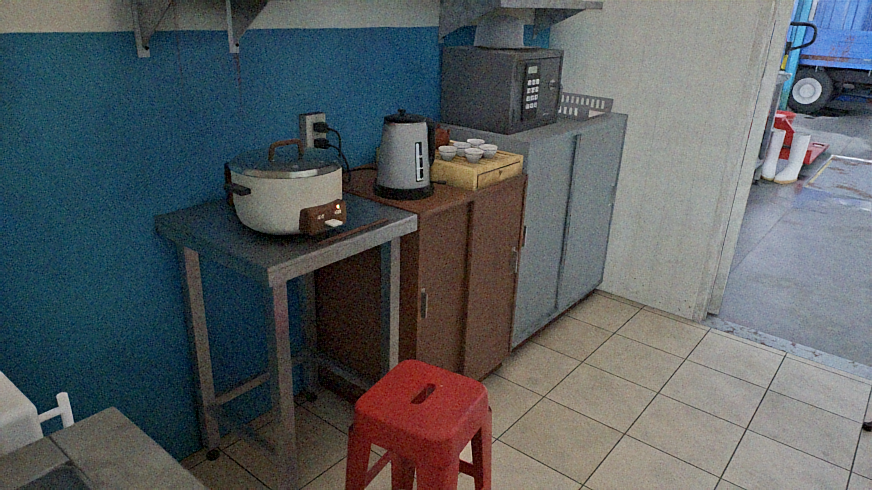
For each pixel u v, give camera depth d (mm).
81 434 654
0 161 1251
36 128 1285
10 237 1302
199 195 1625
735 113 2401
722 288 2730
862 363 2461
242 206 1393
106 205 1441
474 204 1840
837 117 8207
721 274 2713
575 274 2654
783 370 2390
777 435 2024
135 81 1418
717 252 2631
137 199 1496
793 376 2354
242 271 1342
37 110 1278
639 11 2523
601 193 2639
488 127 2157
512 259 2113
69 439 646
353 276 1881
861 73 8209
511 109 2092
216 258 1397
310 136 1819
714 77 2413
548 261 2455
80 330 1472
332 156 1474
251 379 1860
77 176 1374
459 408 1349
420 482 1305
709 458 1908
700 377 2323
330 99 1888
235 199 1415
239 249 1361
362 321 1914
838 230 3952
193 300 1613
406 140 1683
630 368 2362
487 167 1858
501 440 1948
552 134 2167
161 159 1517
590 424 2039
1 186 1264
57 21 1263
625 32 2581
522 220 2091
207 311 1743
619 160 2693
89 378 1522
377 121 2075
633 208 2772
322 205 1399
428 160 1756
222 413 1707
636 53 2577
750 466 1882
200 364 1685
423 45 2154
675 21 2447
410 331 1786
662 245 2734
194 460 1813
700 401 2182
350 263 1873
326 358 1983
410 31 2084
